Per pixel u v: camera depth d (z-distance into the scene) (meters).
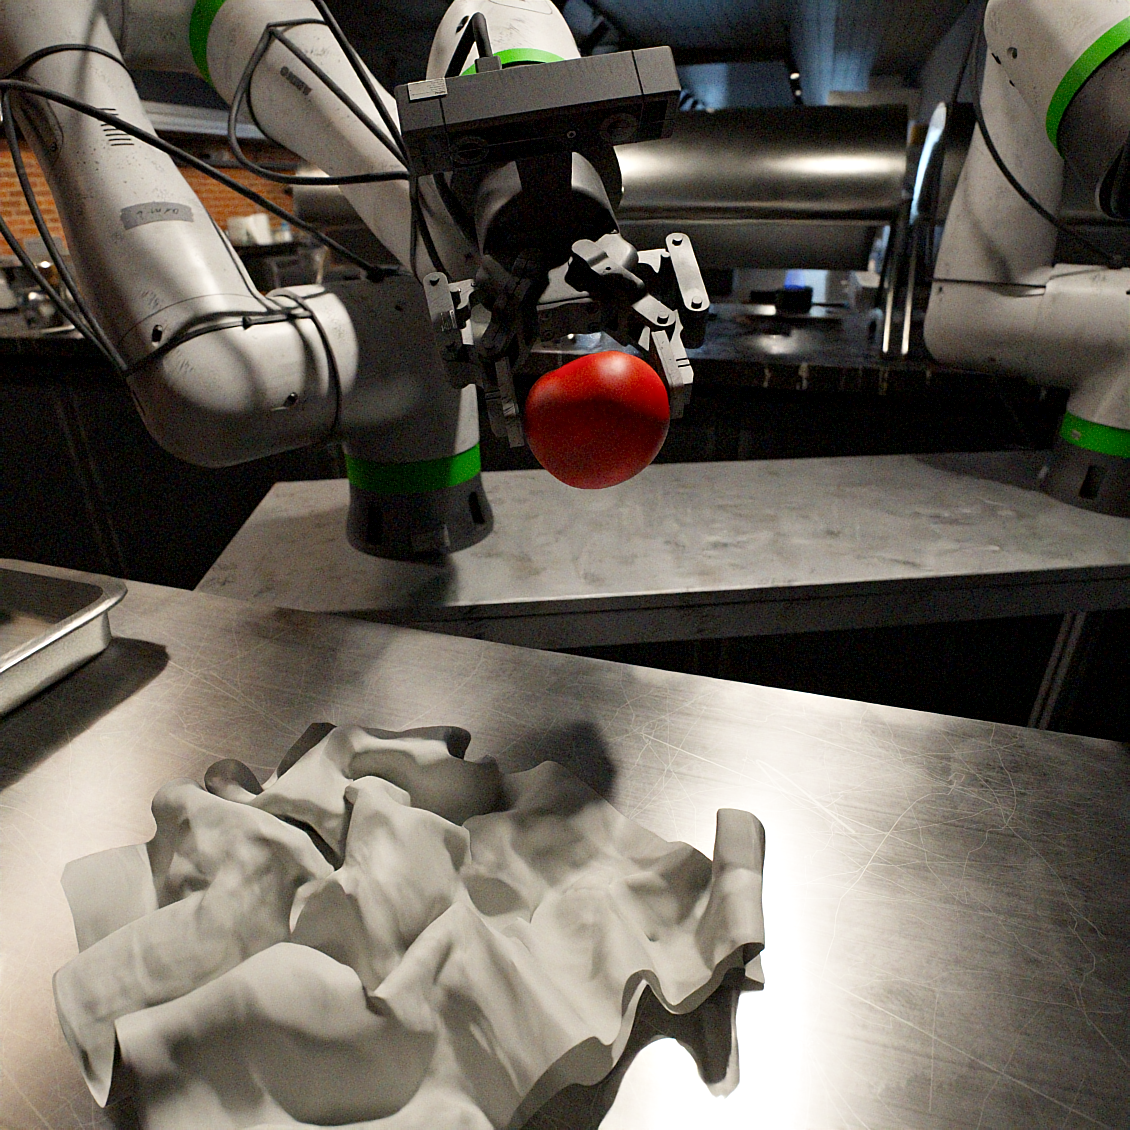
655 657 1.766
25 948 0.287
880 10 5.008
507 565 0.692
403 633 0.508
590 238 0.371
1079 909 0.297
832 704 0.429
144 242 0.513
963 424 1.332
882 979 0.273
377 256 1.656
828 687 1.657
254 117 0.640
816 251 1.380
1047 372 0.794
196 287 0.520
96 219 0.515
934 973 0.275
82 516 2.190
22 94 0.530
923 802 0.356
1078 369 0.769
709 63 6.537
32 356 2.777
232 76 0.624
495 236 0.376
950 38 5.415
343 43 0.472
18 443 2.142
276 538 0.758
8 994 0.269
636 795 0.366
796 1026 0.258
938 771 0.376
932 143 1.384
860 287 2.940
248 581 0.671
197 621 0.527
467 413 0.695
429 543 0.704
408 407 0.648
